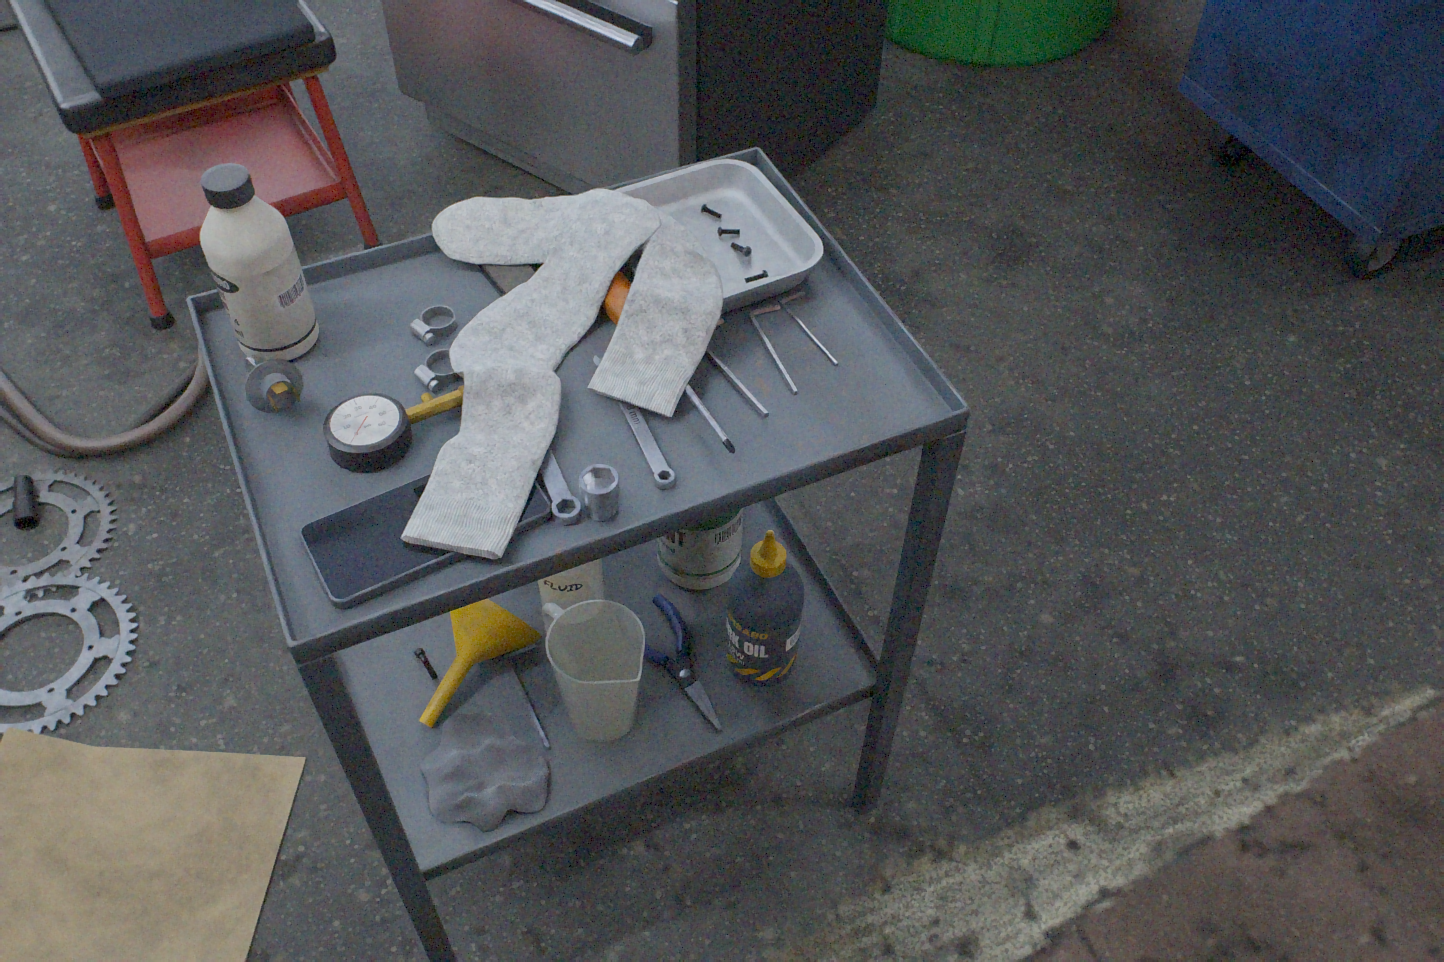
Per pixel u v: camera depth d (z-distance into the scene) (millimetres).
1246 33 1927
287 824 1374
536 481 883
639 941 1298
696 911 1319
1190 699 1495
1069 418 1789
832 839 1374
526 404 903
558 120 1901
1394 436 1777
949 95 2311
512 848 1361
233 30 1650
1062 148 2210
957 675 1511
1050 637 1548
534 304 975
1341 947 1307
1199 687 1506
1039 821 1393
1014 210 2094
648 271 965
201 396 1757
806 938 1306
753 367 961
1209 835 1385
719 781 1416
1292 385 1839
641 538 848
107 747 1426
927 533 1011
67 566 1592
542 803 1154
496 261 1016
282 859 1348
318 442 903
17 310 1895
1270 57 1900
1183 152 2208
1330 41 1793
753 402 931
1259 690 1505
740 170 1078
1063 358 1868
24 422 1717
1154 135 2240
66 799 1382
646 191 1059
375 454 873
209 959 1275
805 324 993
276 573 828
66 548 1608
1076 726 1469
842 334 986
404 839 996
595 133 1868
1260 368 1861
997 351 1875
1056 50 2360
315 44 1703
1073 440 1761
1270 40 1890
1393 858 1371
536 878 1339
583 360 962
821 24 1944
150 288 1827
